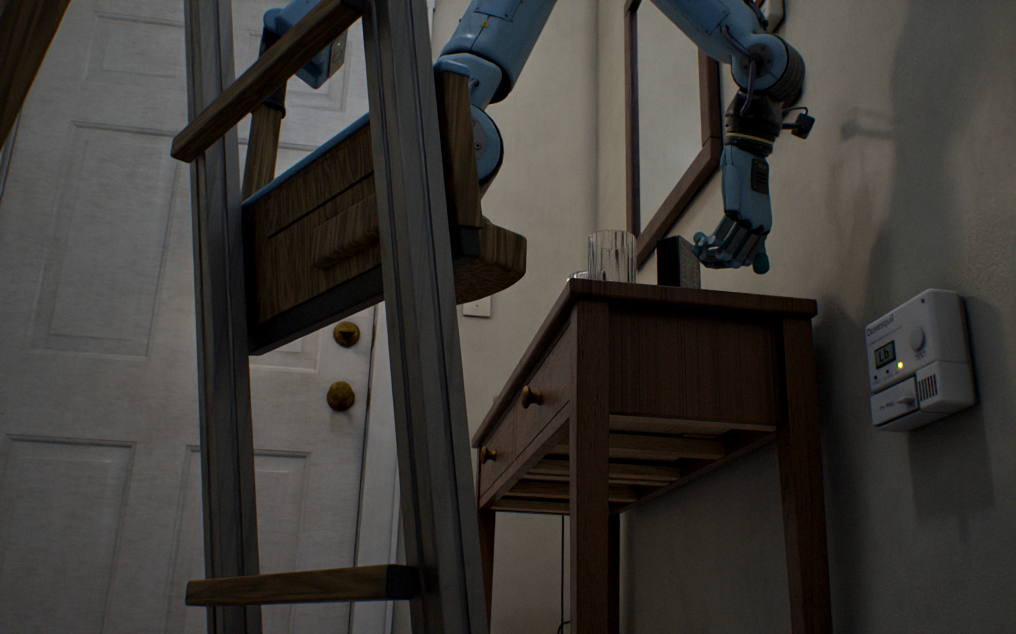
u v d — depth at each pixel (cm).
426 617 81.4
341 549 217.0
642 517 192.4
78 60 245.3
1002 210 88.8
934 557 94.8
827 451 118.4
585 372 113.2
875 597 104.9
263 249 120.8
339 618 212.2
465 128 93.9
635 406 114.5
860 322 112.9
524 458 146.4
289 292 114.9
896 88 109.1
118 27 250.7
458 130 93.2
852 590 109.8
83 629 203.5
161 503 214.0
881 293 108.7
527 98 263.1
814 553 110.7
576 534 107.1
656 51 205.3
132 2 253.1
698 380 116.9
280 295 116.6
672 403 115.4
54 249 229.3
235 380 117.5
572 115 263.6
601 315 115.9
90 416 217.5
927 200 101.1
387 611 211.9
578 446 110.2
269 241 119.7
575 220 253.3
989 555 86.7
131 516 212.1
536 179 255.4
